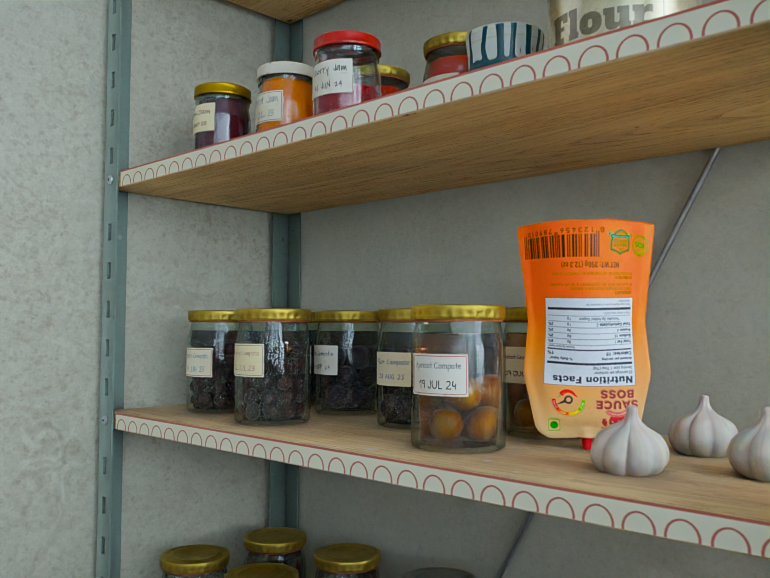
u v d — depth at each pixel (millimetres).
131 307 1035
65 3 982
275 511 1180
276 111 878
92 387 991
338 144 743
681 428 649
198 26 1127
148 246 1056
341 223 1139
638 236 672
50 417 951
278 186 968
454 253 988
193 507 1095
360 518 1088
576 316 665
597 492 506
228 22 1166
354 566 935
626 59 505
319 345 950
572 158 802
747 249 739
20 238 931
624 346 668
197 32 1125
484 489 567
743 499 486
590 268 660
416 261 1033
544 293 683
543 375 684
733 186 750
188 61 1112
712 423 640
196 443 834
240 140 799
